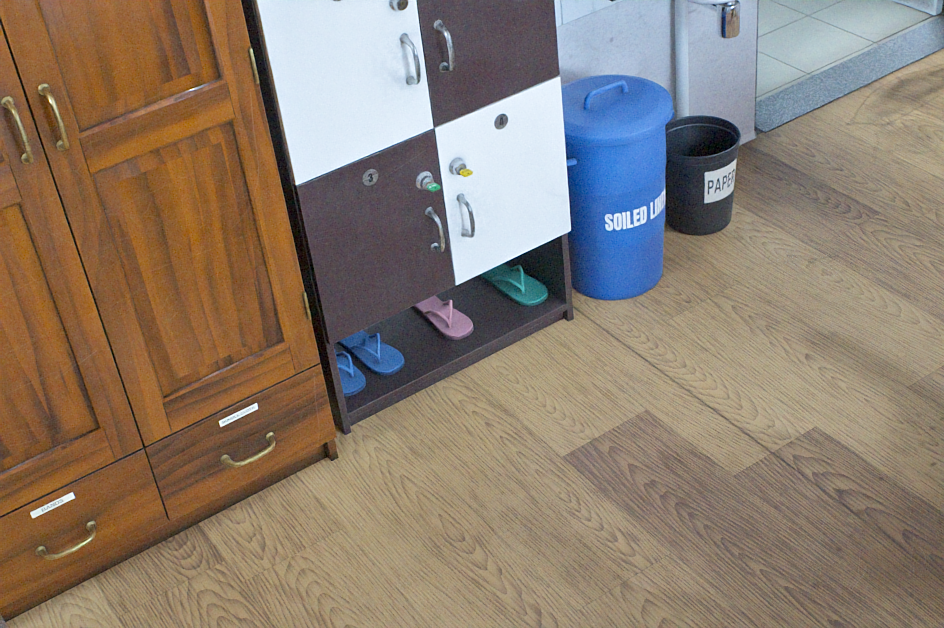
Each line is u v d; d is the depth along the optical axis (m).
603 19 3.570
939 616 2.631
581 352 3.388
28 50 2.288
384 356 3.341
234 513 3.062
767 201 3.837
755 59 3.971
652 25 3.678
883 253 3.584
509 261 3.632
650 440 3.109
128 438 2.778
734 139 3.683
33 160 2.348
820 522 2.856
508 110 3.023
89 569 2.934
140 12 2.371
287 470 3.127
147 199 2.550
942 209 3.716
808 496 2.919
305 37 2.646
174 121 2.503
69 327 2.580
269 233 2.739
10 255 2.446
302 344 2.922
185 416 2.834
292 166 2.769
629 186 3.319
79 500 2.781
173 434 2.840
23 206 2.415
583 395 3.258
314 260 2.912
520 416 3.222
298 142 2.750
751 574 2.764
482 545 2.905
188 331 2.742
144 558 2.980
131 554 2.981
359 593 2.834
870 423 3.078
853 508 2.878
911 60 4.388
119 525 2.870
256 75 2.547
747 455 3.038
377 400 3.239
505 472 3.076
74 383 2.651
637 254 3.459
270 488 3.115
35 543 2.768
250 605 2.839
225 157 2.603
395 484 3.082
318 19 2.644
